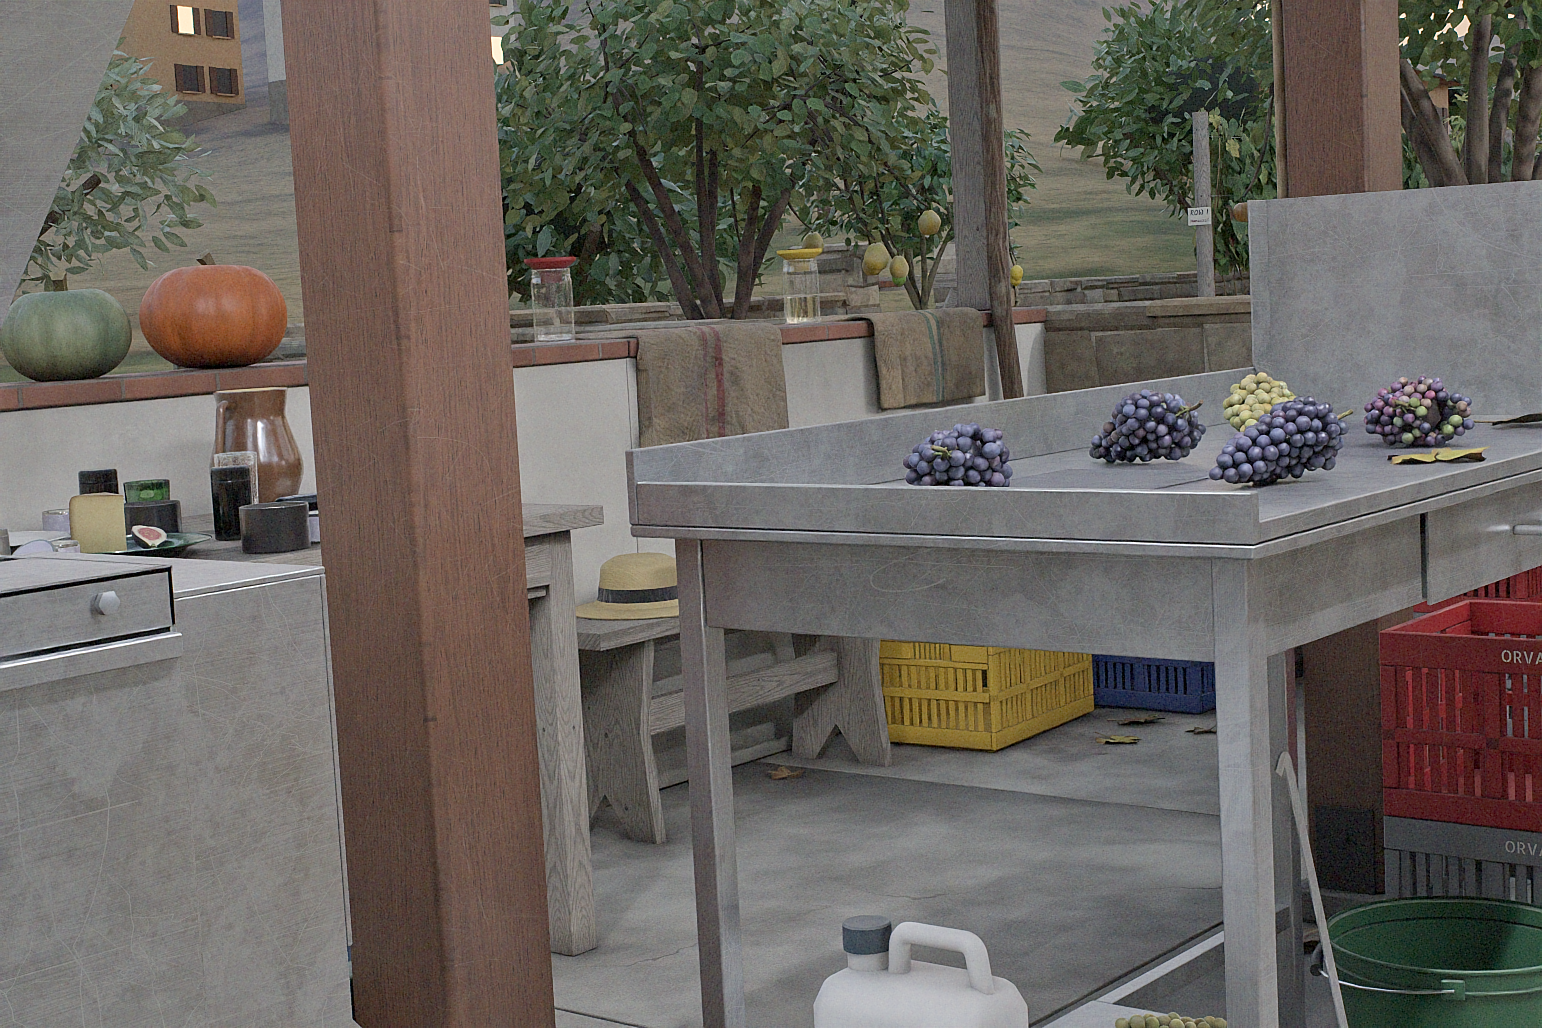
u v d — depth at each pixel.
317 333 2.042
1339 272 3.010
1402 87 6.999
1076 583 1.844
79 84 1.011
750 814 4.699
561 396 4.712
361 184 1.982
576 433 4.749
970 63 6.008
